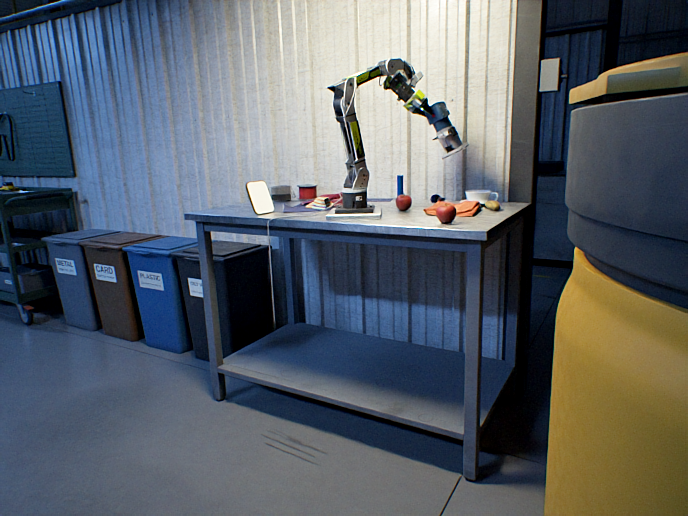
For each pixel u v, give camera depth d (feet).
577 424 2.372
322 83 8.128
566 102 15.409
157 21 9.632
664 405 1.827
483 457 6.130
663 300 1.927
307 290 9.203
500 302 7.401
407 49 7.262
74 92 11.493
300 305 9.393
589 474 2.279
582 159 2.274
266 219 6.270
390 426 6.857
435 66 7.159
